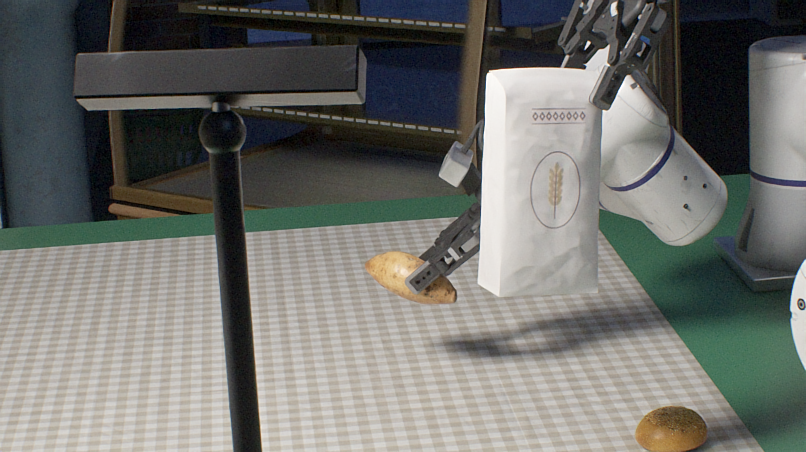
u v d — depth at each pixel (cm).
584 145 178.4
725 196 219.7
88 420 215.5
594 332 236.7
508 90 176.1
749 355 225.3
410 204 303.4
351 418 212.3
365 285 261.5
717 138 656.1
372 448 203.2
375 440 205.5
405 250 277.3
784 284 249.2
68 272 275.3
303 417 213.4
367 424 210.2
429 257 222.6
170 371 230.8
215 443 206.9
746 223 257.2
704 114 694.9
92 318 253.1
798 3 868.7
